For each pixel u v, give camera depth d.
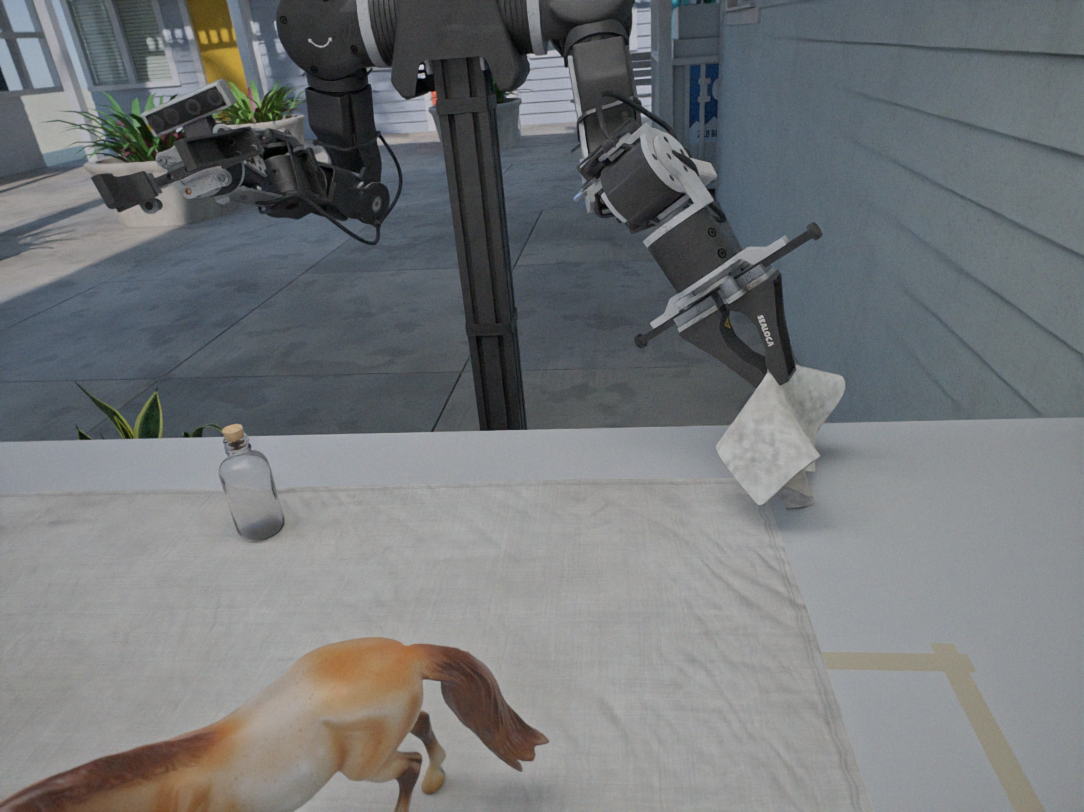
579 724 0.429
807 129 2.412
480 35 0.802
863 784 0.383
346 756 0.311
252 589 0.560
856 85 1.854
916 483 0.622
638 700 0.441
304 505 0.659
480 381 1.022
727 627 0.489
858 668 0.451
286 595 0.551
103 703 0.470
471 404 2.534
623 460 0.689
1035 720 0.411
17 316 3.871
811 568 0.536
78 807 0.251
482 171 0.901
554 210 5.250
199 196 0.724
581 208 5.244
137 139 5.591
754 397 0.570
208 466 0.738
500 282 0.954
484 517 0.622
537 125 10.388
